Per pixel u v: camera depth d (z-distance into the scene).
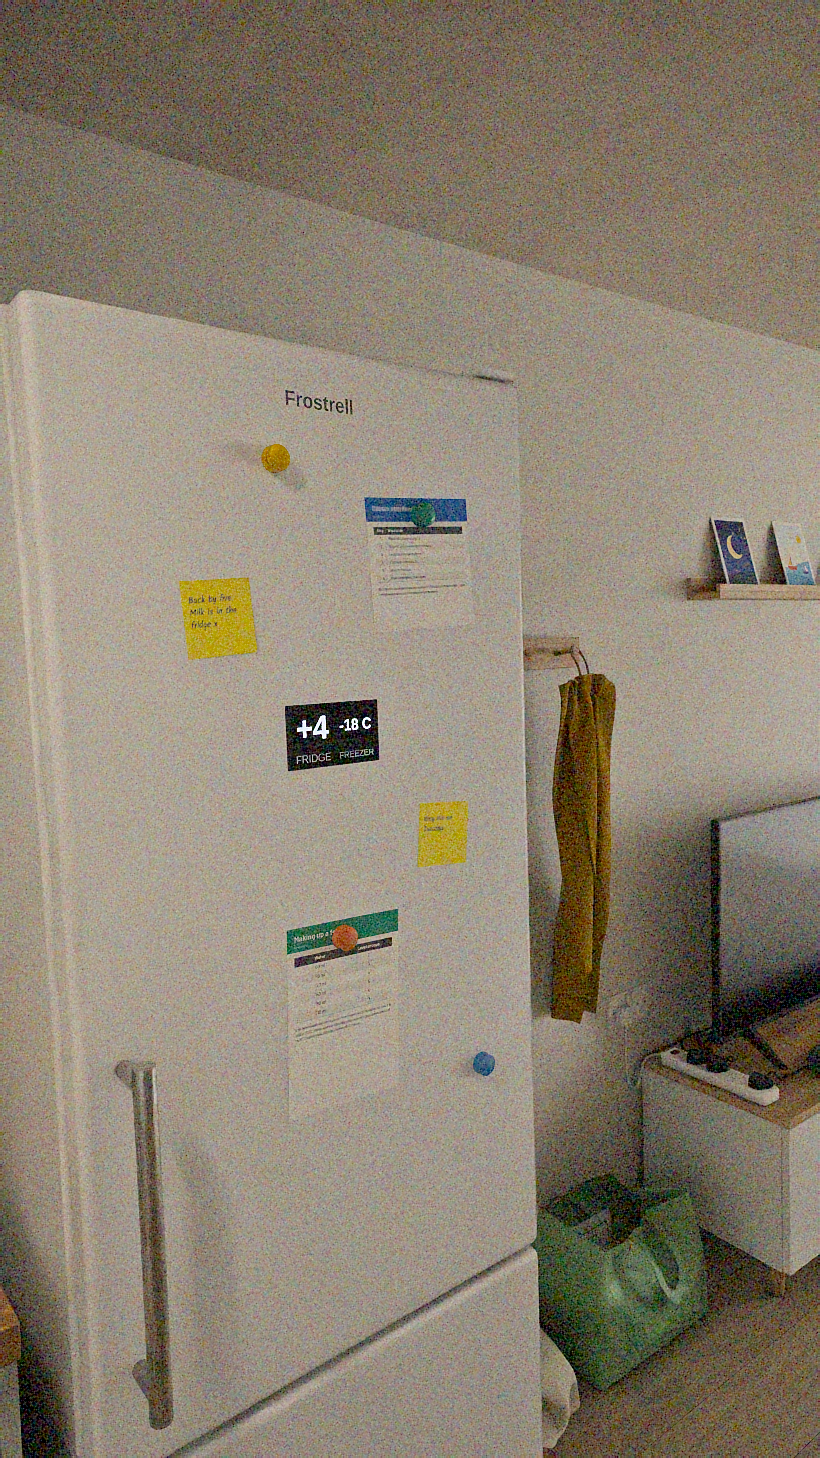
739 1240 2.229
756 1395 1.940
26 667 0.900
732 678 2.595
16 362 0.839
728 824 2.308
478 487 1.138
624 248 1.976
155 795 0.911
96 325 0.854
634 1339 1.978
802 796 2.843
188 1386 0.971
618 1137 2.405
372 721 1.060
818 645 2.848
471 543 1.136
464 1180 1.188
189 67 1.328
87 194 1.485
